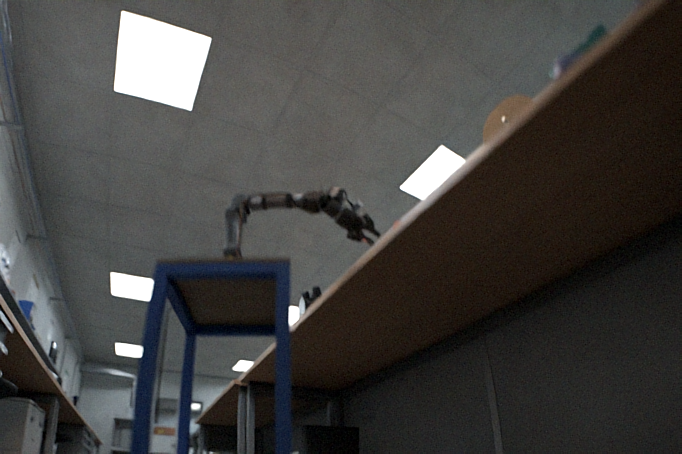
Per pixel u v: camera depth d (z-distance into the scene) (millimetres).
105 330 5408
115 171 2542
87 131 2133
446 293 1234
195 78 1894
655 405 836
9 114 1725
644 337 886
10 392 1296
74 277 3924
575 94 492
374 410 2184
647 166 612
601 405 998
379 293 1236
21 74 1607
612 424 954
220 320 1294
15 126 1644
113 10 1399
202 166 2621
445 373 1696
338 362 1903
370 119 2263
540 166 670
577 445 1055
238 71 1880
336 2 1491
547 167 669
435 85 1971
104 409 6561
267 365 1918
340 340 1625
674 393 788
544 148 622
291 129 2346
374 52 1779
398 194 2996
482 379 1488
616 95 474
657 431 820
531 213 819
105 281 4083
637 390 893
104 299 4490
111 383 6778
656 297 856
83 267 3750
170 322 5279
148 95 1959
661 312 841
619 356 958
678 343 789
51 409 2190
